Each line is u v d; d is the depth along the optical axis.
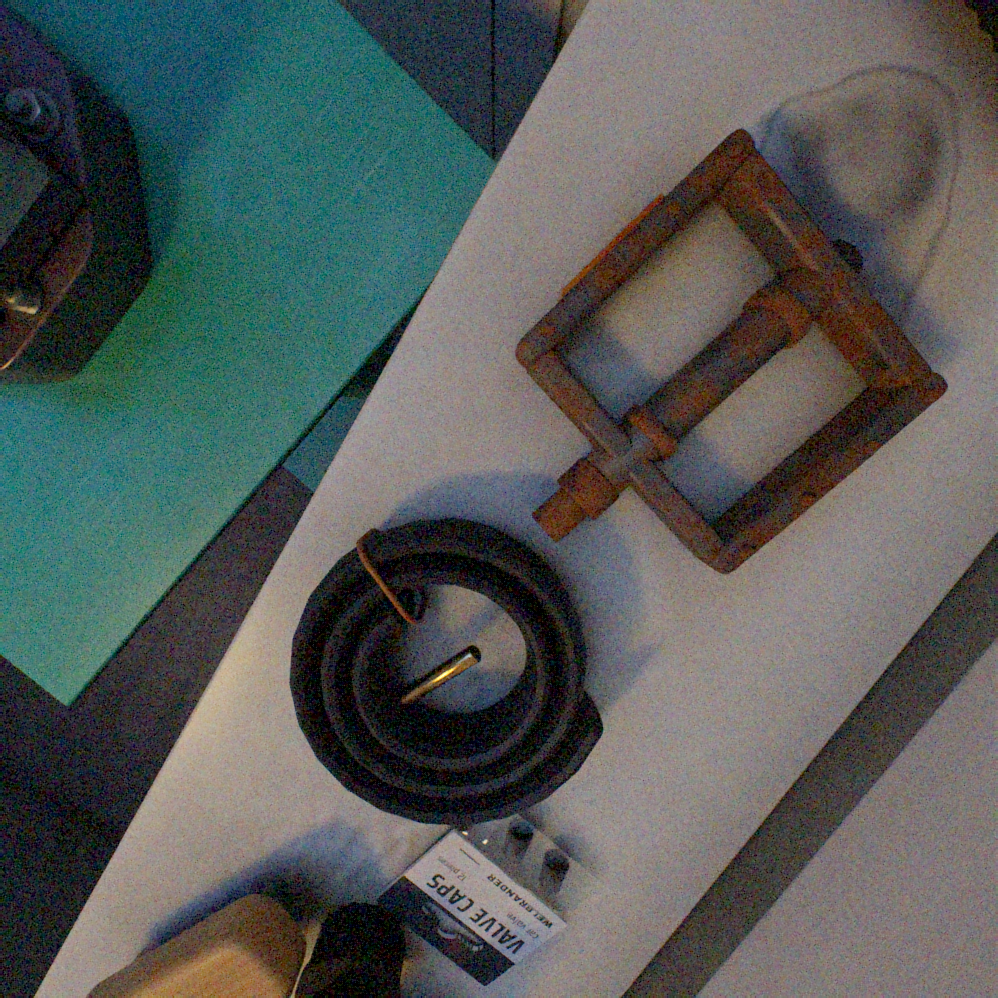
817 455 0.150
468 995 0.202
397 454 0.167
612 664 0.178
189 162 0.295
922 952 0.129
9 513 0.332
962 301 0.156
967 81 0.146
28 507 0.331
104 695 1.263
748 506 0.157
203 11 0.282
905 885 0.139
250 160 0.294
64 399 0.319
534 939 0.191
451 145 0.290
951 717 0.152
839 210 0.152
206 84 0.288
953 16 0.143
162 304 0.308
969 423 0.162
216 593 1.213
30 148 0.247
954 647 0.161
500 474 0.167
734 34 0.145
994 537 0.169
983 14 0.134
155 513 0.330
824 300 0.139
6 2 0.270
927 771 0.150
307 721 0.154
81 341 0.297
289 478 1.164
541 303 0.158
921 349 0.158
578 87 0.148
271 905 0.174
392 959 0.182
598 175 0.152
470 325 0.160
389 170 0.293
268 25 0.282
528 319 0.159
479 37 0.506
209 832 0.192
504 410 0.164
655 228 0.134
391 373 0.163
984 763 0.138
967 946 0.122
